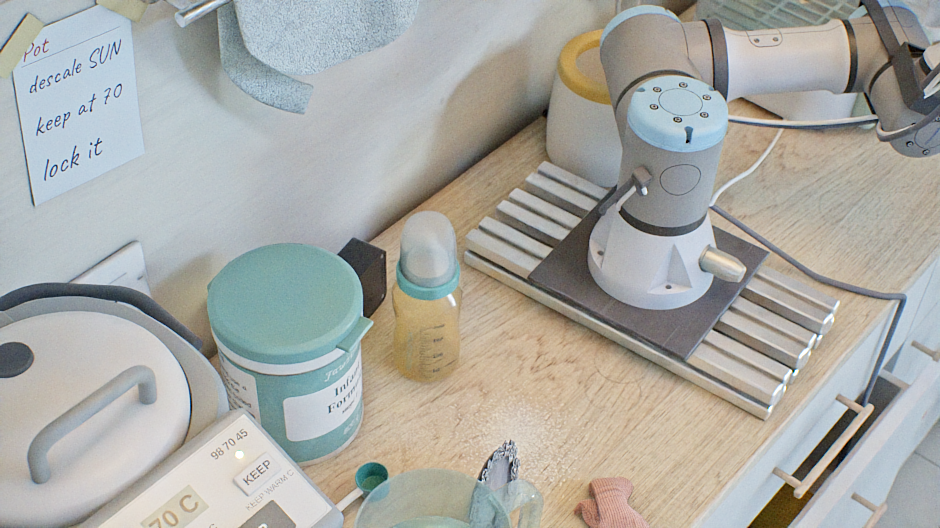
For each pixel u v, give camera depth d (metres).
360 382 1.185
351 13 1.088
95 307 0.948
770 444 1.235
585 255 1.326
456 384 1.261
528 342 1.302
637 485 1.184
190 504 0.823
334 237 1.366
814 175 1.499
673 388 1.266
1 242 1.003
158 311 0.974
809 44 1.272
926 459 2.278
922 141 1.216
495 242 1.344
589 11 1.554
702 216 1.238
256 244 1.264
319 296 1.112
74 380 0.868
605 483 1.147
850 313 1.345
